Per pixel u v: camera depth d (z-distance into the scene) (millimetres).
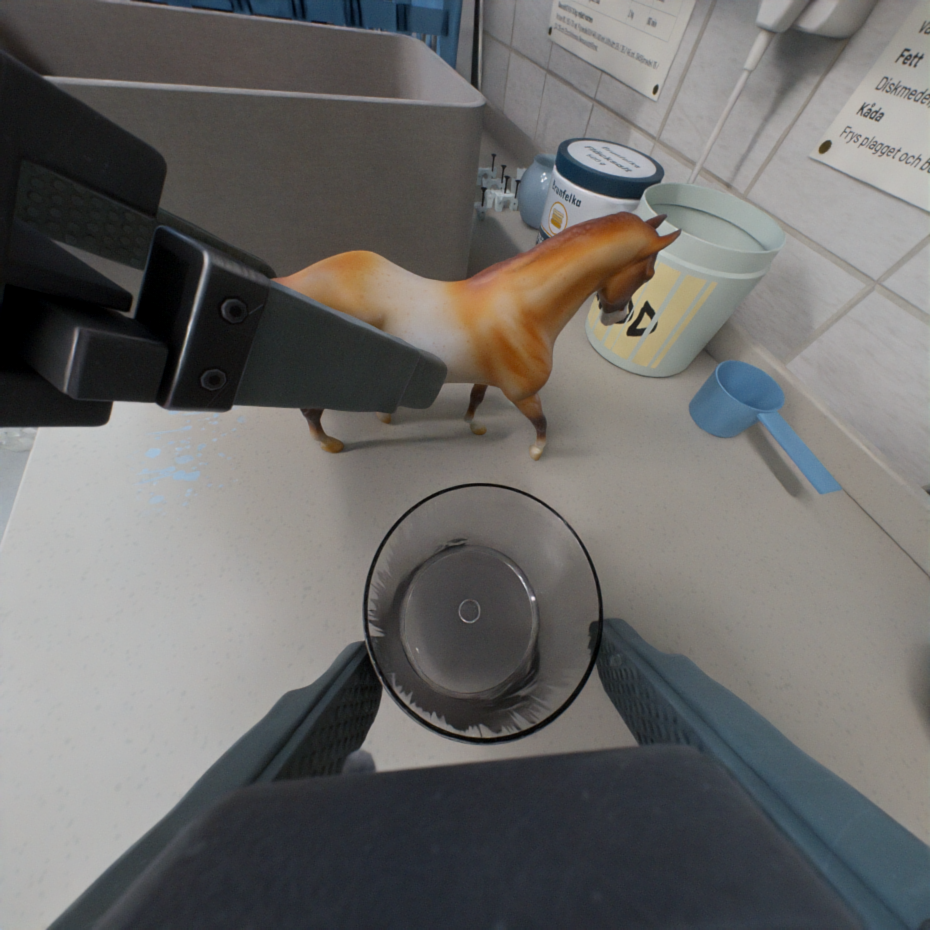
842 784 51
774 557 235
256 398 71
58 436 216
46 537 185
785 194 311
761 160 321
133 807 137
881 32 240
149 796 139
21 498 194
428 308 144
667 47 370
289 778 66
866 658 206
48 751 143
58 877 126
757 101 313
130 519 195
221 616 176
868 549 248
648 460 266
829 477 227
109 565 182
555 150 577
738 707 69
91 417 57
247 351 62
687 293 247
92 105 156
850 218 277
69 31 234
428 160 220
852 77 258
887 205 258
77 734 146
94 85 152
